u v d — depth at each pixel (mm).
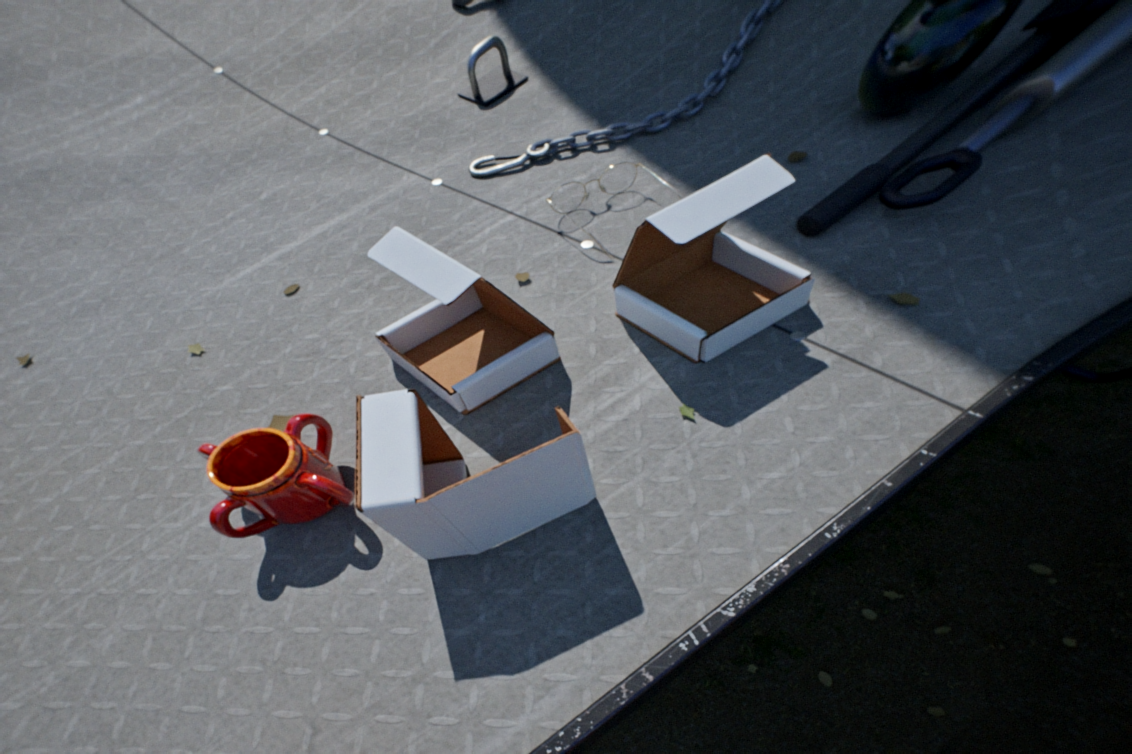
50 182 1056
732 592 518
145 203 1000
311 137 1017
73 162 1075
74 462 734
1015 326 599
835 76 833
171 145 1068
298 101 1073
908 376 592
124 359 815
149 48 1190
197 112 1102
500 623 540
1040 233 648
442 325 720
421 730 507
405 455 465
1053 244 638
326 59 1113
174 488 685
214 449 591
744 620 564
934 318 620
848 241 693
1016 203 674
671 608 520
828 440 573
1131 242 622
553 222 799
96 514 687
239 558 623
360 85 1063
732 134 826
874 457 557
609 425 625
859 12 869
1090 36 689
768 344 640
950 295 631
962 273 642
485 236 808
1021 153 704
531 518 555
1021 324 599
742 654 1393
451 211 849
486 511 501
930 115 763
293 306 806
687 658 490
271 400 726
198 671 568
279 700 541
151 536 657
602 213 791
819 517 538
